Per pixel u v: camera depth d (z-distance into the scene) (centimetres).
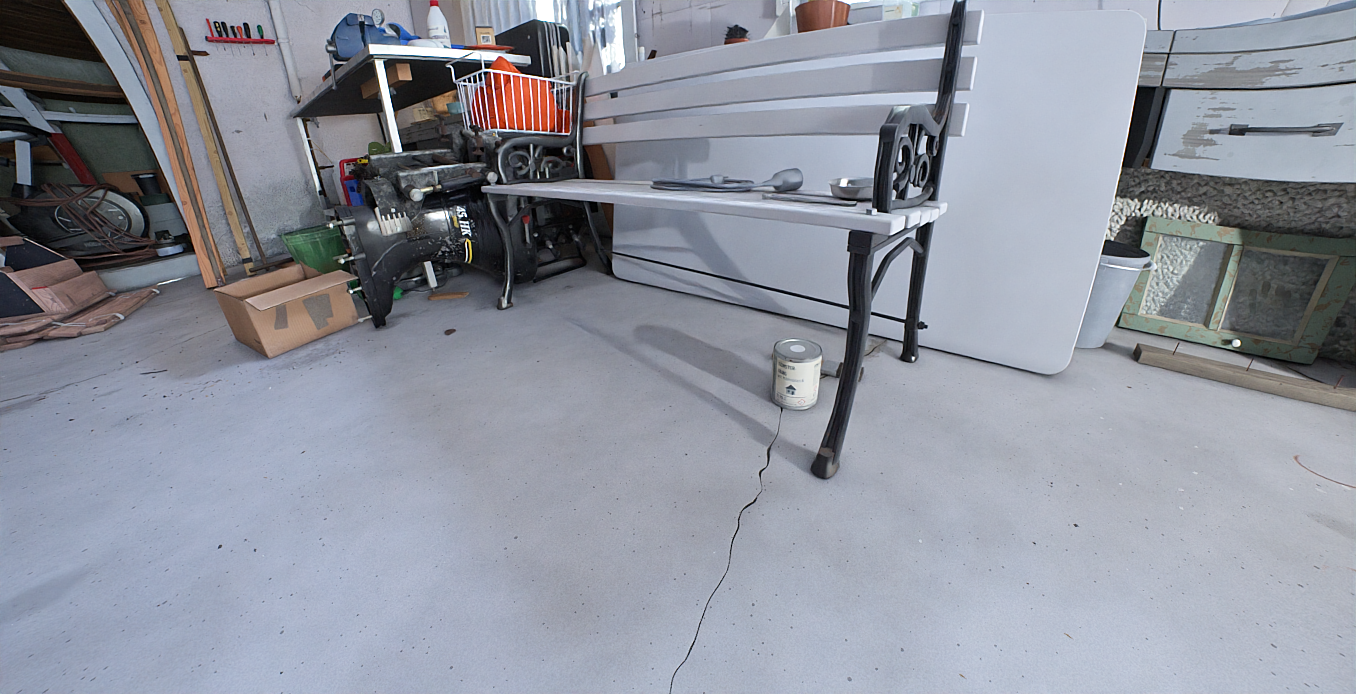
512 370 100.2
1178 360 86.3
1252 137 64.3
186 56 178.5
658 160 141.7
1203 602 39.8
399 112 302.1
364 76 142.4
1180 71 67.1
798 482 64.9
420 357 107.8
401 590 47.8
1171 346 99.3
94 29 171.4
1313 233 83.0
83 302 147.8
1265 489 53.2
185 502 57.9
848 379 63.7
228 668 36.6
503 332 121.5
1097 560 47.4
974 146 88.6
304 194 263.1
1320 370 83.3
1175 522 50.5
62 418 79.9
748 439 74.9
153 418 80.2
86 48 251.8
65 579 45.0
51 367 106.0
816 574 50.2
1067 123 77.2
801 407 82.1
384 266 122.7
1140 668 35.1
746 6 150.3
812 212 56.0
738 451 72.1
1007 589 45.8
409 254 128.0
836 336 112.5
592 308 137.2
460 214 135.2
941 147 71.4
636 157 147.1
